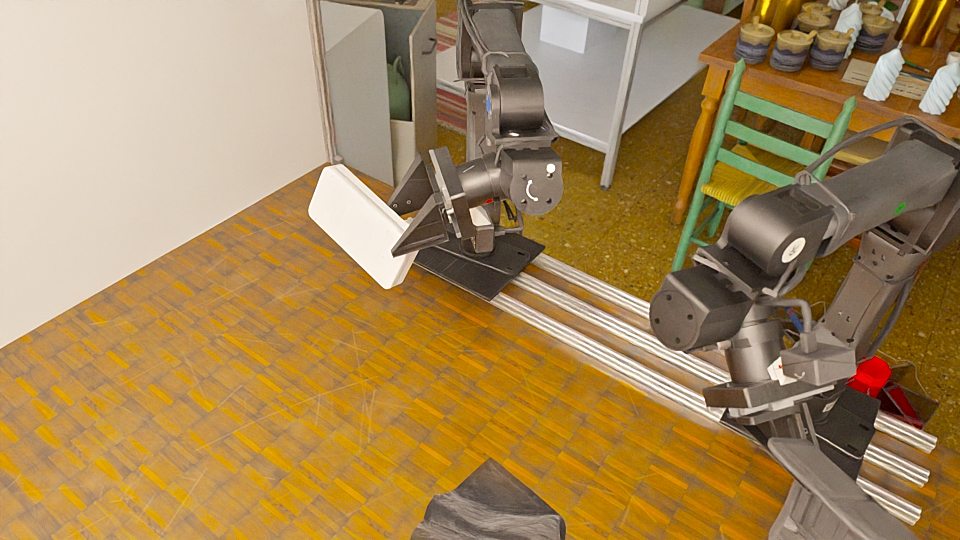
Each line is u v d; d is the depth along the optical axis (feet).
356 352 3.508
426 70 8.757
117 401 3.216
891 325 2.727
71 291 3.638
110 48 3.266
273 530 2.754
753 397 1.935
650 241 8.880
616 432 3.183
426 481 2.950
